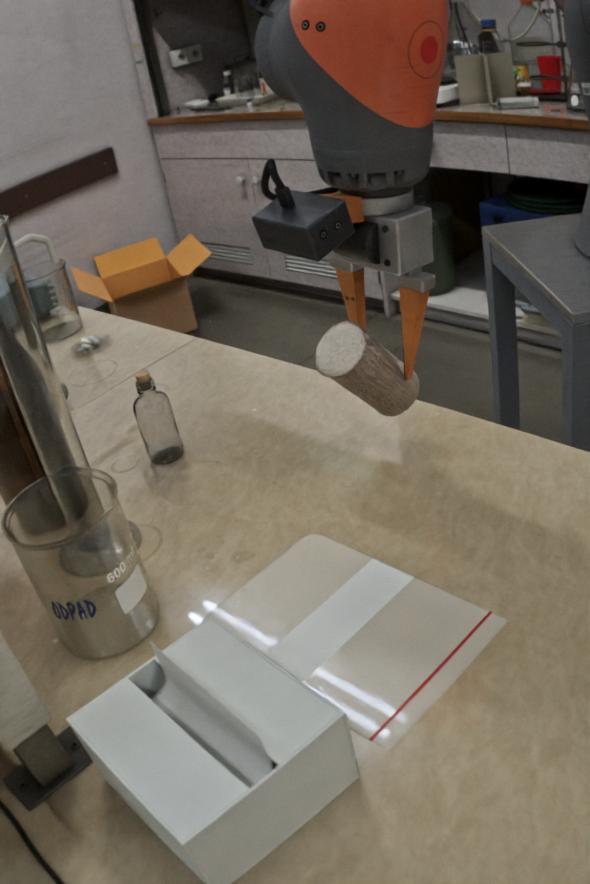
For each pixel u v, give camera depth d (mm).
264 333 3004
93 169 3172
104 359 1077
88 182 3176
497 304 1290
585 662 511
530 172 2175
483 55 2175
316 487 741
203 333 3110
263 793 405
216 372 977
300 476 761
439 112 2253
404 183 608
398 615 587
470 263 3027
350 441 796
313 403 872
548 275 1043
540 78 2215
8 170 2902
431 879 399
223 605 629
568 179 2097
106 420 926
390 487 721
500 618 564
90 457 861
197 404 917
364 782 468
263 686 460
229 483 772
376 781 467
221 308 3297
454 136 2290
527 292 1101
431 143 609
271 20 579
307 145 2733
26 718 456
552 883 379
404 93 552
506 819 423
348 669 551
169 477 799
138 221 3456
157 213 3518
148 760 424
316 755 428
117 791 479
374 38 517
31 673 595
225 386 942
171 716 475
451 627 566
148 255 3338
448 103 2356
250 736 418
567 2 914
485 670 526
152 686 500
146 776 414
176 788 405
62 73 2918
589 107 978
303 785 430
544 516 648
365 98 552
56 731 540
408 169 599
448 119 2246
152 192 3460
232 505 741
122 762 425
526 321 2530
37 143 2955
